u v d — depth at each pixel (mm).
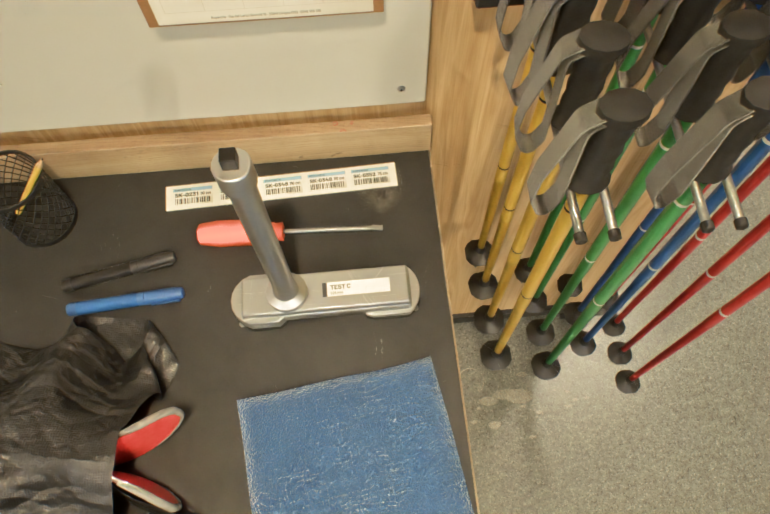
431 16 729
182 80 746
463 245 1297
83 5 637
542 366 1125
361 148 891
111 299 810
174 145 846
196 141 846
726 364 1720
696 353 1731
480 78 834
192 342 806
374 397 776
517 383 1698
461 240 1275
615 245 1374
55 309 822
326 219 871
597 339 1744
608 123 455
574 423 1660
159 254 835
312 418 767
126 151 848
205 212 874
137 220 869
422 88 798
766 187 1920
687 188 573
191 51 706
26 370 761
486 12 732
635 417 1667
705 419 1666
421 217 873
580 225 532
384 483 739
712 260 1832
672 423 1662
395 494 736
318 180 892
